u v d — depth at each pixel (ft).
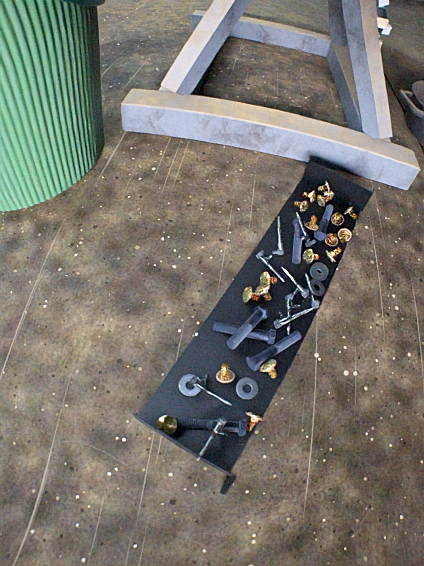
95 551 0.847
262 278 1.411
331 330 1.363
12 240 1.426
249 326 1.245
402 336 1.378
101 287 1.357
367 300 1.459
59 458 0.987
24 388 1.097
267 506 0.978
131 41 2.724
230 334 1.305
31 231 1.464
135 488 0.972
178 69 1.749
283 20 3.597
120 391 1.148
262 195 1.725
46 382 1.123
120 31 2.877
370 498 1.004
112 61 2.448
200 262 1.471
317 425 1.149
